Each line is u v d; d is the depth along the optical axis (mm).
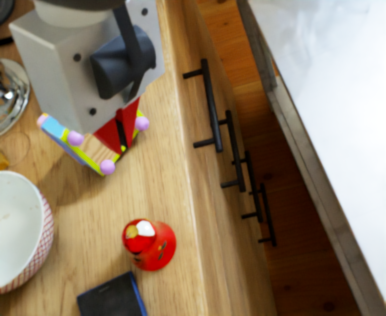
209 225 751
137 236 564
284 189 1494
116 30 372
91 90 379
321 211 1297
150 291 595
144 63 383
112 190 664
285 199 1481
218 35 1788
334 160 704
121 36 376
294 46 796
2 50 828
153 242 570
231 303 768
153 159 665
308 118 740
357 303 1187
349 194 679
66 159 705
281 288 1384
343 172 693
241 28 1772
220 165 990
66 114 388
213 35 1795
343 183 687
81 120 385
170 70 715
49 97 389
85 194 673
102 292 599
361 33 772
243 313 843
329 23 795
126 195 655
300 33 803
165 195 639
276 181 1511
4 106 744
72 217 665
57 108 392
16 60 810
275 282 1395
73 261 639
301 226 1436
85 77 368
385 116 708
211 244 732
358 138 707
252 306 948
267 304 1157
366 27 773
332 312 1324
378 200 665
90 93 380
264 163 1545
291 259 1408
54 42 338
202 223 709
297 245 1418
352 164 694
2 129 751
